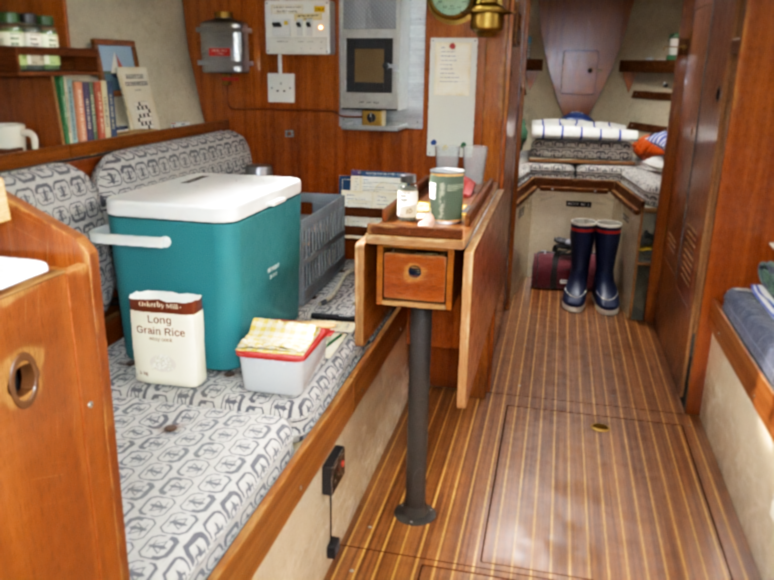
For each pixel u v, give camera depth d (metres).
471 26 1.976
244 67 2.262
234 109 2.336
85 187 1.541
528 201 3.549
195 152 1.999
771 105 2.005
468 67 2.162
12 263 0.651
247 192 1.528
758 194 2.075
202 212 1.383
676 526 1.737
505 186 2.644
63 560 0.667
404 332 2.220
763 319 1.797
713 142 2.221
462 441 2.117
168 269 1.440
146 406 1.349
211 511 1.040
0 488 0.580
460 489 1.877
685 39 2.798
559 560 1.613
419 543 1.663
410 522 1.732
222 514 1.047
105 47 1.998
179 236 1.411
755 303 1.931
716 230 2.128
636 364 2.681
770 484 1.558
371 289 1.582
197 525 1.006
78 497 0.681
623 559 1.619
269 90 2.318
